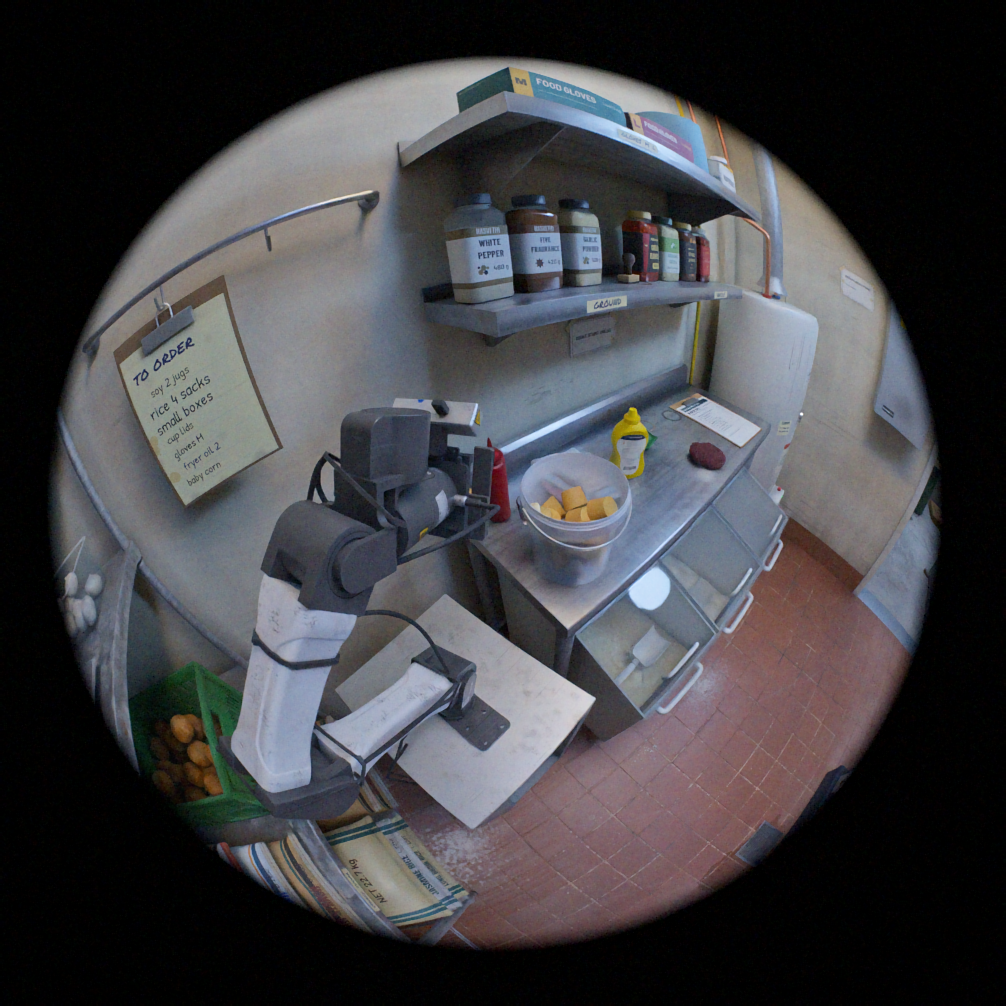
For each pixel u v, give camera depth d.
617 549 0.726
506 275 0.502
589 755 1.091
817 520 1.430
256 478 0.577
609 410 1.073
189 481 0.424
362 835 0.564
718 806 0.759
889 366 0.598
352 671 1.040
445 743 0.485
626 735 1.126
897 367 0.550
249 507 0.593
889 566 1.226
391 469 0.256
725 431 1.009
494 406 0.847
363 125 0.290
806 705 0.933
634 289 0.583
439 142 0.298
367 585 0.231
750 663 1.210
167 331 0.284
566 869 0.713
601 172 0.591
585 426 1.042
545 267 0.530
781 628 1.283
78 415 0.231
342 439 0.245
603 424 1.090
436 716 0.523
